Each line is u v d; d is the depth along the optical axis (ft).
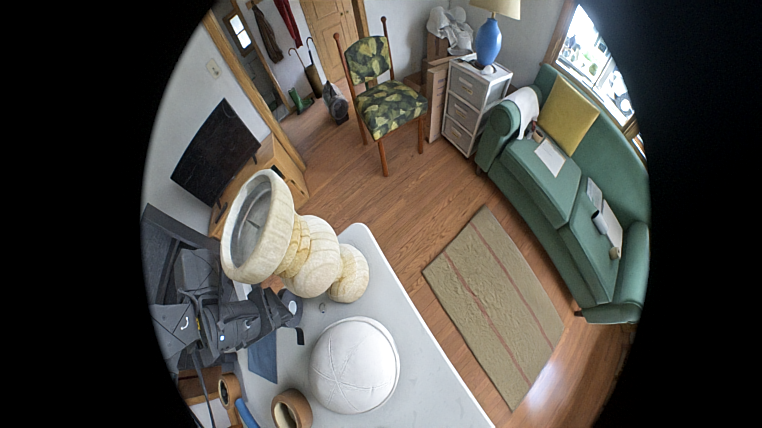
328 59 6.415
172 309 0.180
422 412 0.783
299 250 0.510
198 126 1.737
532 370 2.239
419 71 5.025
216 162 2.225
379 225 3.997
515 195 3.136
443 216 3.879
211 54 1.179
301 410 0.735
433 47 4.073
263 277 0.343
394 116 3.127
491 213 3.710
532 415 1.823
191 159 1.654
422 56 4.766
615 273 1.363
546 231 2.635
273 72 5.009
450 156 4.523
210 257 0.445
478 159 3.693
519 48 2.742
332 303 1.126
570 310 2.467
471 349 2.725
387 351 0.821
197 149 1.691
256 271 0.311
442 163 4.456
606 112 1.460
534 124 2.743
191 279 0.314
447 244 3.625
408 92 3.274
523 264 3.140
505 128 2.498
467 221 3.756
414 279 3.447
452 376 0.853
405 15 3.298
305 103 6.778
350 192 4.467
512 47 2.902
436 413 0.768
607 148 1.556
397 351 0.919
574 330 2.251
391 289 1.122
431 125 4.202
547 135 2.771
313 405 0.836
